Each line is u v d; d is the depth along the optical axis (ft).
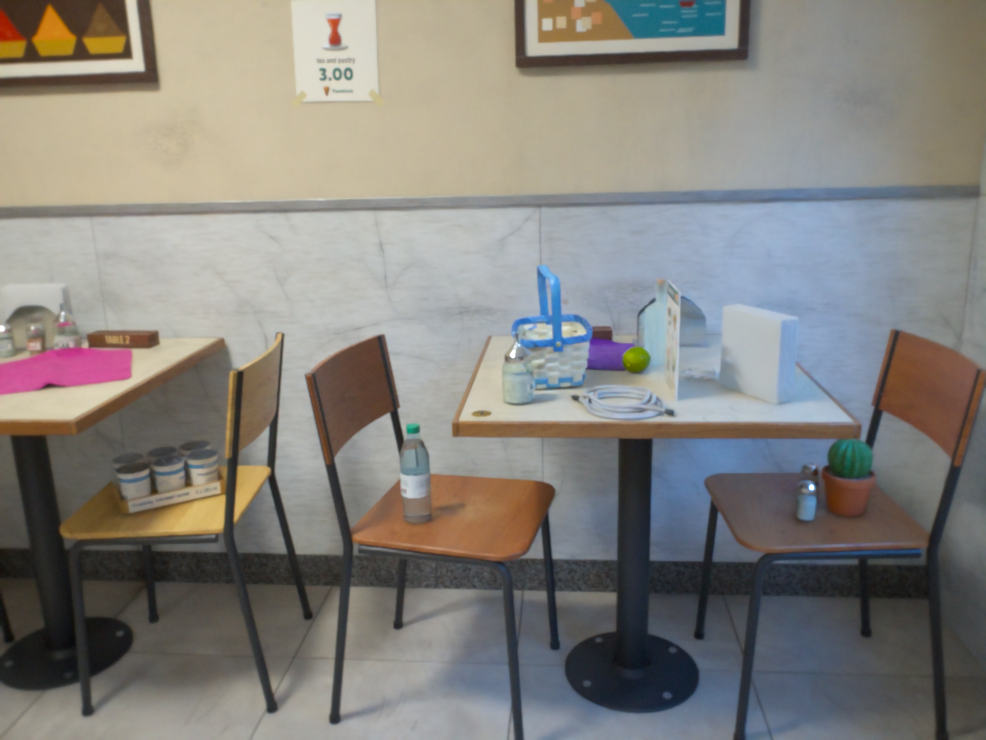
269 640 7.189
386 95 6.870
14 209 7.380
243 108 7.001
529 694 6.388
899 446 7.230
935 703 5.719
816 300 6.978
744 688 5.699
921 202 6.707
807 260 6.903
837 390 7.155
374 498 7.806
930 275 6.844
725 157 6.753
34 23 6.925
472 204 7.007
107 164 7.228
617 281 7.088
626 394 5.363
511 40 6.674
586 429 4.929
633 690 6.344
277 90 6.939
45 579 6.782
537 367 5.511
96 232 7.393
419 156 6.971
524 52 6.615
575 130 6.806
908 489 7.321
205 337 7.495
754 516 5.892
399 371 7.467
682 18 6.470
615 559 7.742
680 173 6.817
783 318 5.042
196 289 7.444
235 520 6.066
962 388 5.415
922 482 7.293
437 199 7.022
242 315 7.467
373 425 7.621
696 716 6.090
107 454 7.943
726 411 5.050
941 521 5.397
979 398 5.164
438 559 5.582
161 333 7.580
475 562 5.516
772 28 6.479
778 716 6.064
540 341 5.419
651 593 7.771
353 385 6.235
